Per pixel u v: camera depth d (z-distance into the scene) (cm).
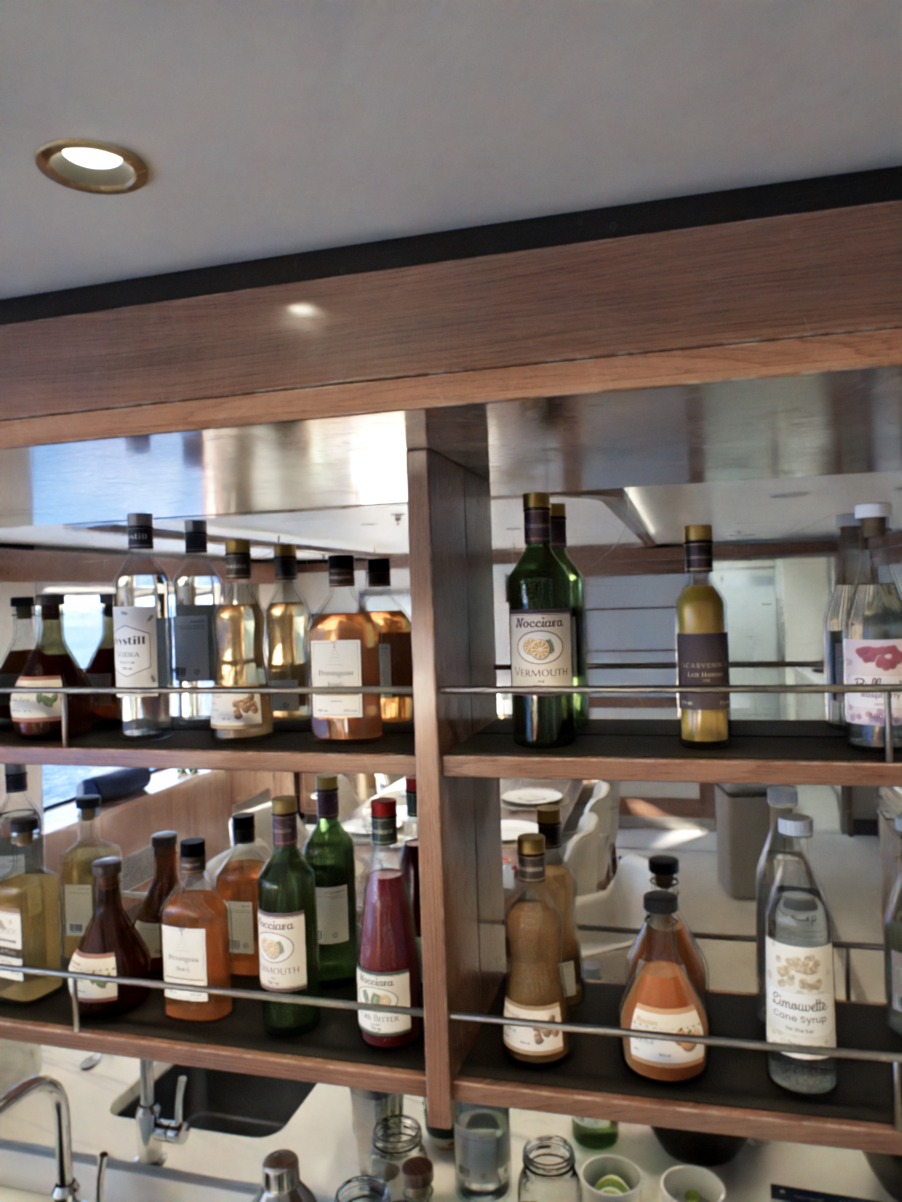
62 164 63.7
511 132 60.6
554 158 64.5
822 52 52.2
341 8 47.1
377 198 70.1
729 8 48.0
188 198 68.9
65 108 55.6
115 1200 124.0
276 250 79.9
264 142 60.8
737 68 53.7
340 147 61.9
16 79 52.2
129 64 51.3
